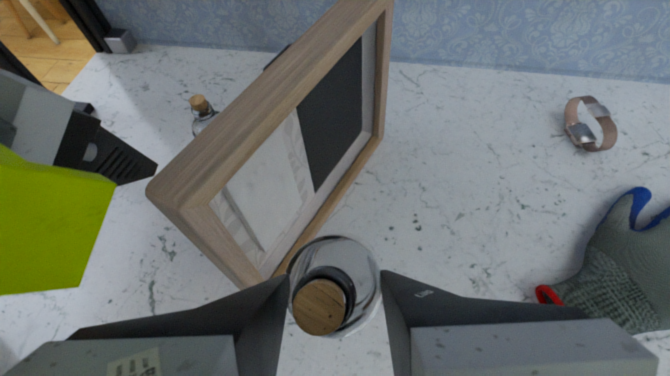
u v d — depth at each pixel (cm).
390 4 27.3
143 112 46.3
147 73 50.6
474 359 5.6
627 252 30.2
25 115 8.3
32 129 8.6
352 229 35.6
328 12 24.3
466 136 41.3
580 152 39.2
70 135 9.3
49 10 209.9
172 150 42.5
